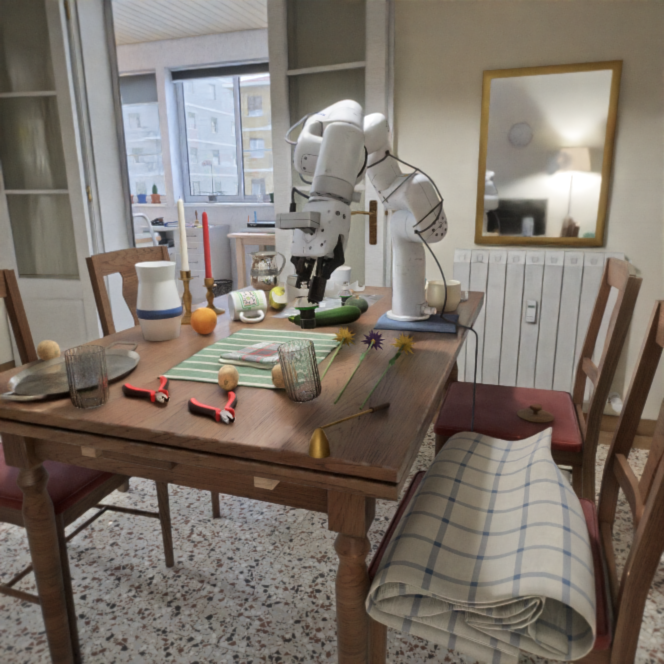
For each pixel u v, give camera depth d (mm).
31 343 1665
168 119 5729
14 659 1380
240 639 1433
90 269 1933
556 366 2540
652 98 2257
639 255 2407
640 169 2330
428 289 1704
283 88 2668
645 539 805
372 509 909
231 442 838
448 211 2632
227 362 1200
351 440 837
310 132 1069
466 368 2683
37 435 968
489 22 2386
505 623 826
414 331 1471
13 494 1273
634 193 2358
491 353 2626
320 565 1712
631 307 1382
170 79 5713
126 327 3646
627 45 2242
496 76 2402
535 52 2356
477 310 1781
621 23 2231
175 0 4395
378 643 1010
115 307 3534
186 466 991
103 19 3263
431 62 2501
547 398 1799
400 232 1536
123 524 1935
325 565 1712
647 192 2341
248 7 4582
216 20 4930
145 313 1379
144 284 1376
